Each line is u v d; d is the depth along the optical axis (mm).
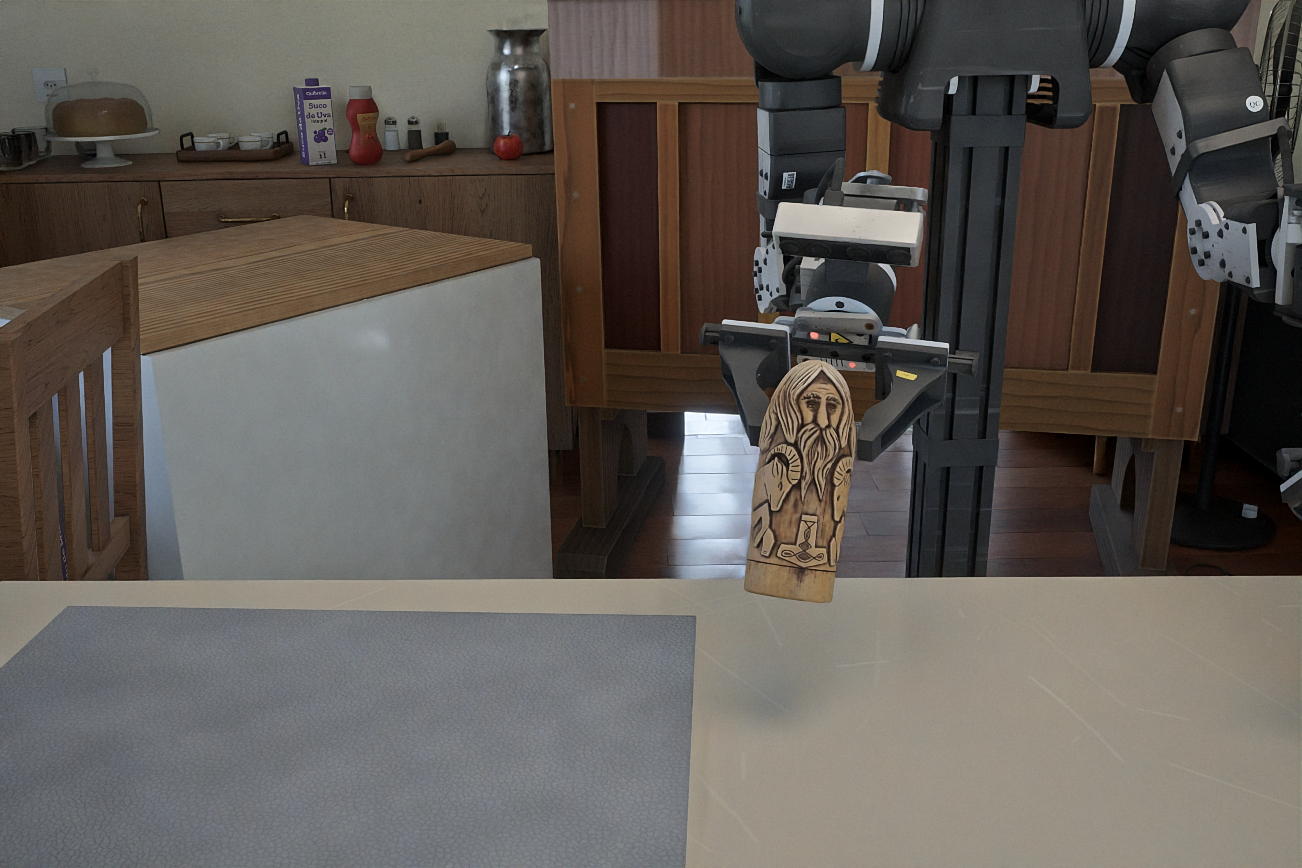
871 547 2824
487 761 688
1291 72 2564
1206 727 717
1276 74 2542
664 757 690
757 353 776
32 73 3216
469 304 2032
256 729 722
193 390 1637
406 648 811
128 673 784
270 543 1789
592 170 2407
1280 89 2566
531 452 2235
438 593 895
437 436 2029
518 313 2135
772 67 980
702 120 2340
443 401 2025
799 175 1019
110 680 776
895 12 961
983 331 1069
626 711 735
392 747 703
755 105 2310
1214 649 802
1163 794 657
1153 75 986
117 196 2910
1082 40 964
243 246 2175
